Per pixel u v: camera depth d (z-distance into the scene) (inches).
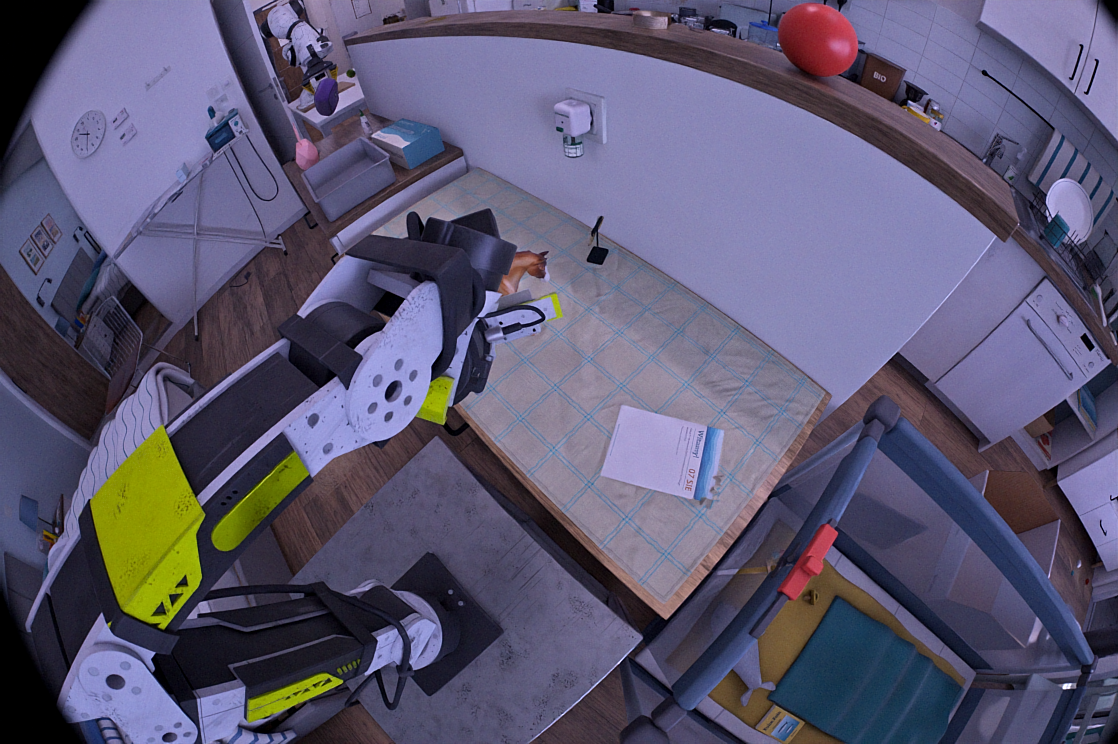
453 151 33.54
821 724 23.49
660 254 25.01
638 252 26.59
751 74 11.90
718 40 13.56
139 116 26.14
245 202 67.68
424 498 19.03
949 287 11.32
